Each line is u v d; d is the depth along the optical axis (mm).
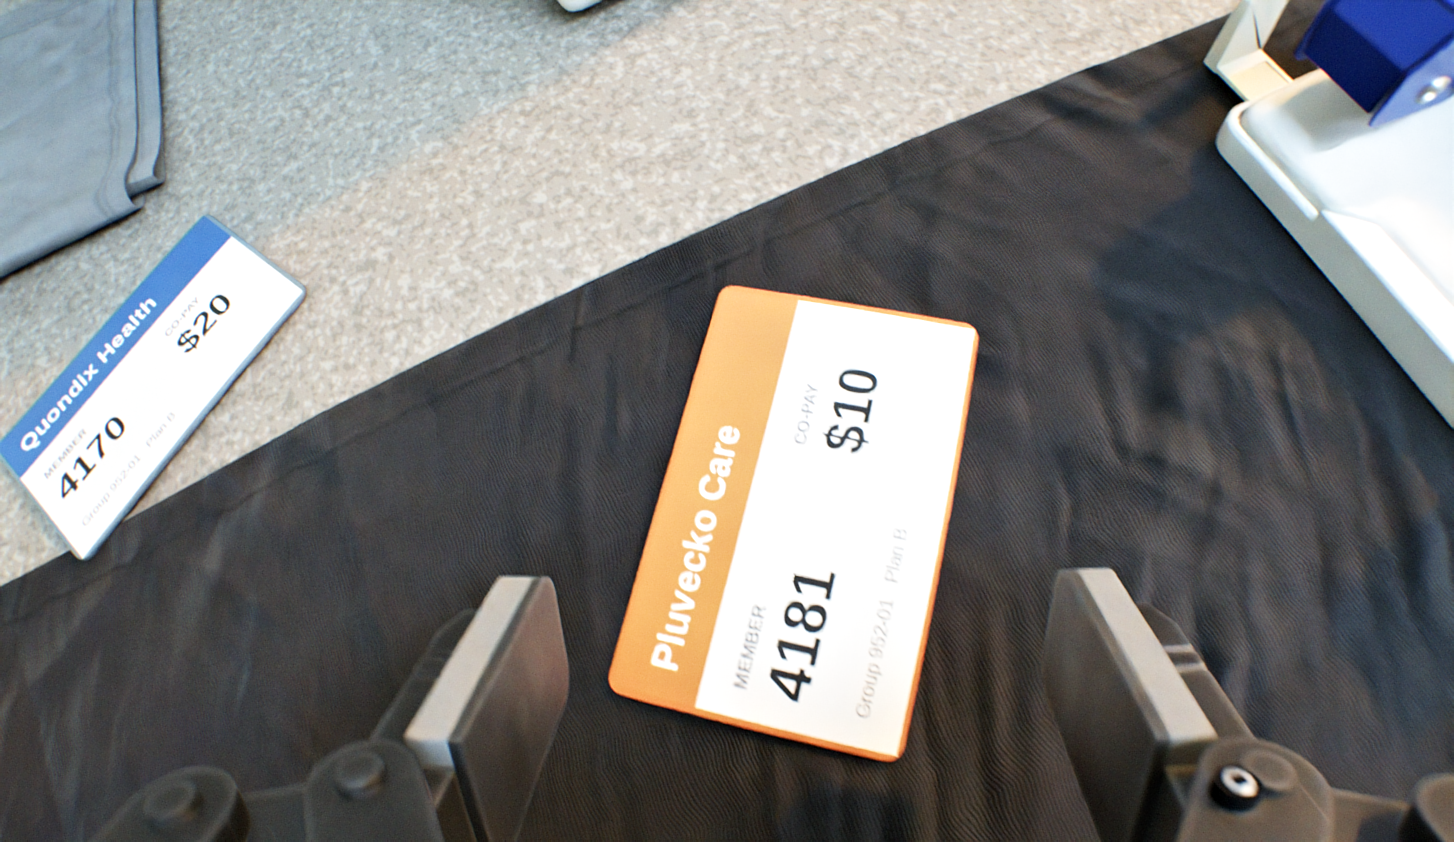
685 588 151
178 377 186
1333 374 149
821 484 154
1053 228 169
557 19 214
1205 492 145
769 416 160
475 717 87
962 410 155
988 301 165
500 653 97
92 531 174
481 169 197
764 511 154
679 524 155
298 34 230
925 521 149
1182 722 78
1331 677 130
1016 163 176
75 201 207
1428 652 129
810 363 163
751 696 142
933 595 144
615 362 171
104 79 232
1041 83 184
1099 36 187
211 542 171
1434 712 126
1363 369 148
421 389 176
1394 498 139
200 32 240
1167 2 189
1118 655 90
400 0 228
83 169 218
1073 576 106
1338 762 126
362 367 182
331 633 159
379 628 158
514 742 99
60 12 250
